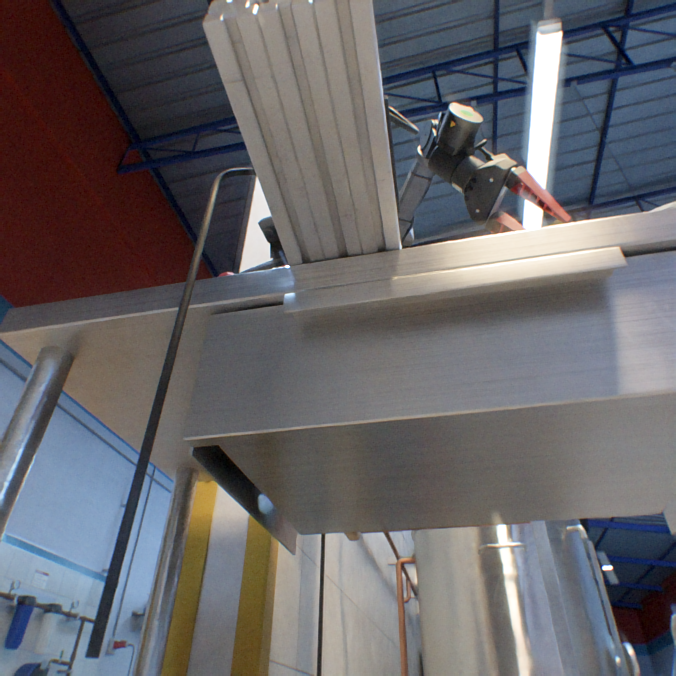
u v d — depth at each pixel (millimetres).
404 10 5402
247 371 488
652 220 480
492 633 1250
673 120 6656
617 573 16409
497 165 795
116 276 5561
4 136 4268
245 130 427
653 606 17471
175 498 834
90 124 5447
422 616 1444
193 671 774
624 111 6491
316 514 644
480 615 1284
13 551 3851
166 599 746
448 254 509
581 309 451
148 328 572
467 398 422
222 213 7137
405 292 461
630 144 6873
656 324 426
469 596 1321
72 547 4439
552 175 7148
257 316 529
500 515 642
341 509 629
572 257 445
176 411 718
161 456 834
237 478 572
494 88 6031
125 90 5759
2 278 4065
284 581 918
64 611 4133
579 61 5961
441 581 1397
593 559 1374
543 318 454
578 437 474
